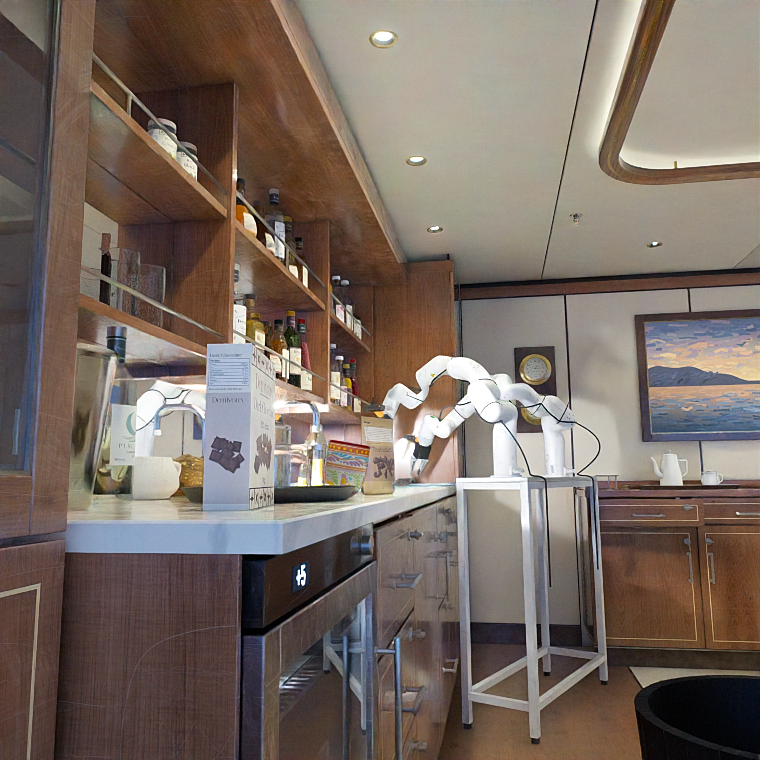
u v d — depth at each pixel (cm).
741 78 209.9
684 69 205.0
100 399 91.1
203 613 62.9
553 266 396.8
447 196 296.2
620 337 409.7
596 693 305.5
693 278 405.8
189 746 61.4
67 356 64.8
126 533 65.2
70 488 87.1
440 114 229.1
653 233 344.1
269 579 66.0
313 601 80.3
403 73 205.6
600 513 339.2
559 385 411.8
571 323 415.7
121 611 64.2
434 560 218.4
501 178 278.8
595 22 183.3
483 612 400.9
